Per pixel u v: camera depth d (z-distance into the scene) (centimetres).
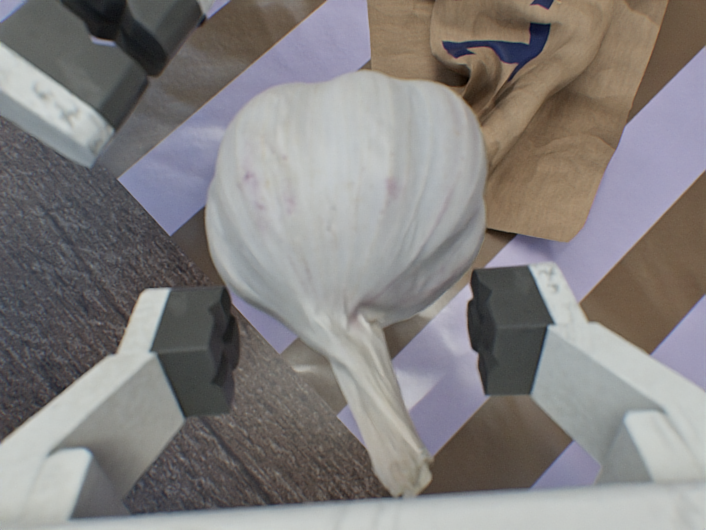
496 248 22.7
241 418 21.5
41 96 7.0
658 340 21.6
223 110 24.6
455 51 22.2
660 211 22.9
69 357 22.3
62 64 7.2
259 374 21.9
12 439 7.1
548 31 21.4
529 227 21.1
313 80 24.8
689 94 24.1
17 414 21.8
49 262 23.2
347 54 25.1
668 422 6.7
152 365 8.3
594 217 22.9
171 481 21.0
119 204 23.8
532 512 5.3
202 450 21.3
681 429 6.7
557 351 8.3
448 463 20.8
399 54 24.8
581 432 8.6
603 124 22.8
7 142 24.6
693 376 21.3
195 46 25.4
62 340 22.4
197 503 20.8
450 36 22.9
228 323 10.1
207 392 9.1
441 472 20.7
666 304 22.0
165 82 25.0
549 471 20.6
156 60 8.7
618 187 23.2
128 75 7.6
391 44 24.9
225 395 9.2
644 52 23.4
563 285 9.0
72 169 24.2
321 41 25.3
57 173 24.2
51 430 7.2
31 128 8.1
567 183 20.9
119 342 22.3
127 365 8.1
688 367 21.4
